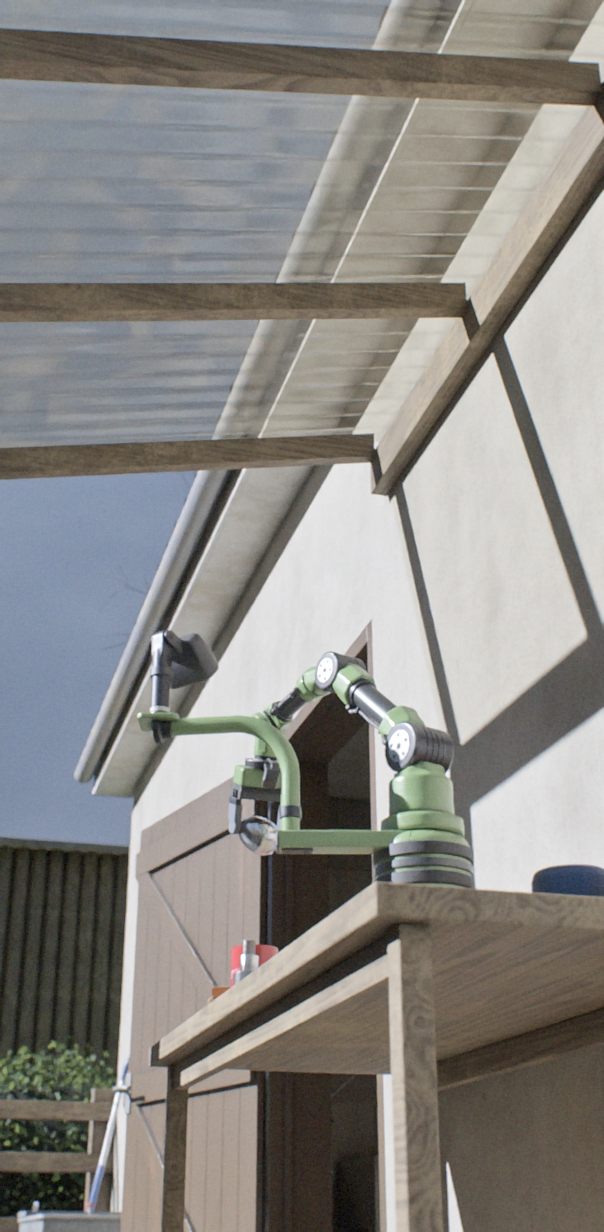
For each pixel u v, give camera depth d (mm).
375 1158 6659
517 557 2835
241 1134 4278
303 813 4663
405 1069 1489
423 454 3508
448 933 1611
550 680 2611
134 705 6695
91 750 7530
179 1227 2666
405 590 3523
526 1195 2460
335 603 4163
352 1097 7357
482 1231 2624
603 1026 2102
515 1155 2523
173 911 5079
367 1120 7327
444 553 3269
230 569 5335
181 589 5687
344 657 2179
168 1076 2795
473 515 3110
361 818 8038
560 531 2644
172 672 2034
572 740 2491
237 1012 2165
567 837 2465
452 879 1840
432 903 1550
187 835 5071
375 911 1531
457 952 1716
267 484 4738
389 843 1874
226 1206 4265
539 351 2847
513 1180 2519
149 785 7388
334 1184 7147
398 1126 1481
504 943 1664
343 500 4210
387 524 3740
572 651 2533
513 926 1575
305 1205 4142
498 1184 2579
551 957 1744
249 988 2061
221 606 5645
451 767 3063
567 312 2731
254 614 5280
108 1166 7065
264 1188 4185
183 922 4989
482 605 2994
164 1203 2684
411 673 3403
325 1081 4311
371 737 3660
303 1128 4234
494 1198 2589
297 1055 2657
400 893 1545
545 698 2624
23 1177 7584
